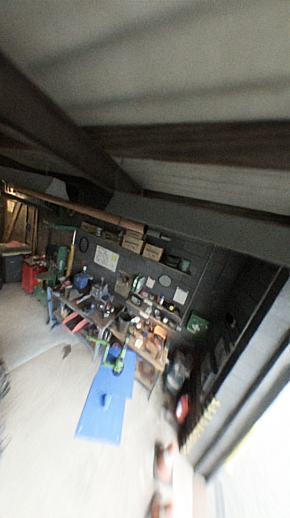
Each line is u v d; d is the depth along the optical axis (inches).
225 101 18.63
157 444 62.03
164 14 11.98
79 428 59.97
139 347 78.56
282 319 40.65
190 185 48.52
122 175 41.21
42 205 137.43
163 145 24.12
